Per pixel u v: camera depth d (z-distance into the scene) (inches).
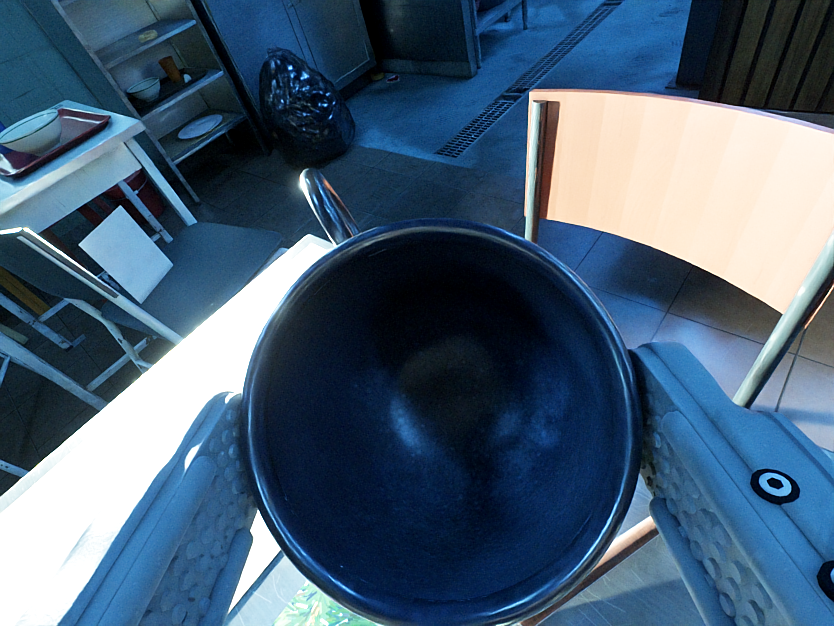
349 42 106.39
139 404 19.25
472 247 3.98
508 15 122.22
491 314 5.99
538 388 5.82
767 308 46.81
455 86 103.44
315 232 77.58
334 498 4.63
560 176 24.89
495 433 6.09
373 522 4.77
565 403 5.32
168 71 90.01
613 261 56.35
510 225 65.91
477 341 6.30
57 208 45.93
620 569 11.23
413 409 6.40
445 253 4.34
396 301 5.85
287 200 87.54
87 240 40.03
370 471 5.72
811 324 44.48
